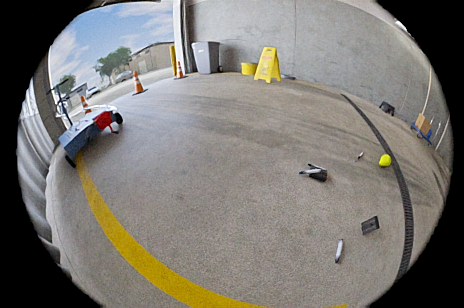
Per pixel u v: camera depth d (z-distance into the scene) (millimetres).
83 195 331
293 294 141
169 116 870
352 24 750
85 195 335
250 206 375
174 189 420
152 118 871
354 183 400
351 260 174
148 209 351
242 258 251
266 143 606
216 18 1820
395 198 279
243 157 539
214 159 532
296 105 1002
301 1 867
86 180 402
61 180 350
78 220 225
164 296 126
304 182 432
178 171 483
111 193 376
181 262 232
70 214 223
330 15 867
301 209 353
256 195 404
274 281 188
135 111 1052
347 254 197
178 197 396
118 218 302
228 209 369
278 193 406
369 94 1661
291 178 450
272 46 2034
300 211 348
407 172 363
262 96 1153
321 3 693
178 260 235
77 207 271
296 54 1958
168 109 981
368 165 465
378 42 661
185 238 291
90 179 412
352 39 1053
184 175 469
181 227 317
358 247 200
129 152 574
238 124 742
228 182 446
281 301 128
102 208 314
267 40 1964
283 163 508
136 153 567
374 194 337
